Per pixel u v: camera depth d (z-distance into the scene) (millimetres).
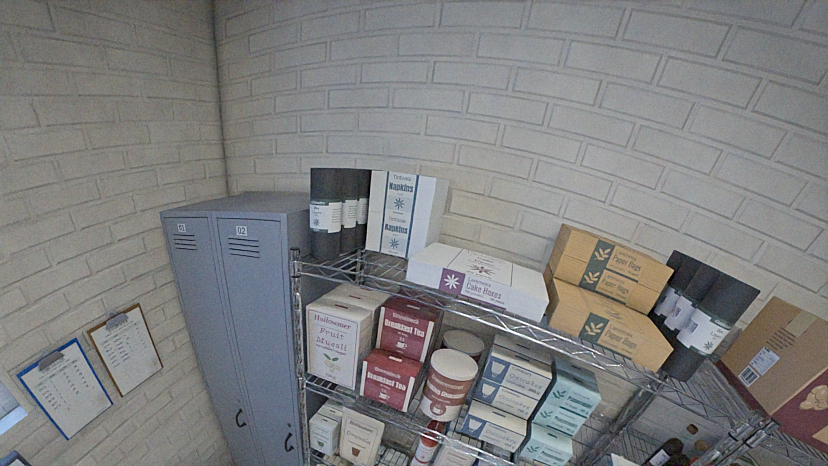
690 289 409
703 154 385
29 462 764
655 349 433
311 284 870
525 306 531
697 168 408
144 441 1243
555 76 444
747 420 368
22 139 429
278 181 977
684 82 327
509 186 678
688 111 354
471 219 793
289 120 797
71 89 453
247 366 1105
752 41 228
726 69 275
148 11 468
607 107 435
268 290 822
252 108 805
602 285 552
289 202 802
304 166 899
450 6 427
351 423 1096
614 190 544
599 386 896
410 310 782
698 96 328
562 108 485
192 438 1544
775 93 252
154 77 596
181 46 594
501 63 476
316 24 553
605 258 514
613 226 599
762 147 313
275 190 1008
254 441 1477
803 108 239
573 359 897
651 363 451
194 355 1349
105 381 967
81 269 730
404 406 865
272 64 674
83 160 577
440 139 674
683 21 265
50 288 666
